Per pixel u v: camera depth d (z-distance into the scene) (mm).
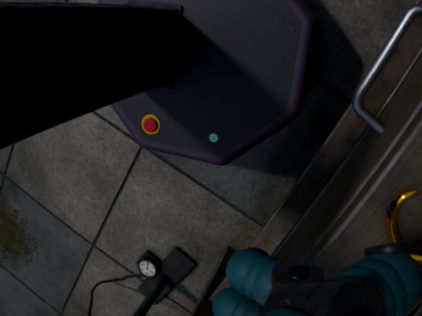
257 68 890
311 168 895
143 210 1377
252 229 1287
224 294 133
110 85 689
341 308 63
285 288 75
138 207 1380
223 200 1290
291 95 887
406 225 289
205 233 1337
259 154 1212
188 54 923
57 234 1523
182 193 1318
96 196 1415
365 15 1022
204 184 1288
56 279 1601
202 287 1403
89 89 623
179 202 1331
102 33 620
